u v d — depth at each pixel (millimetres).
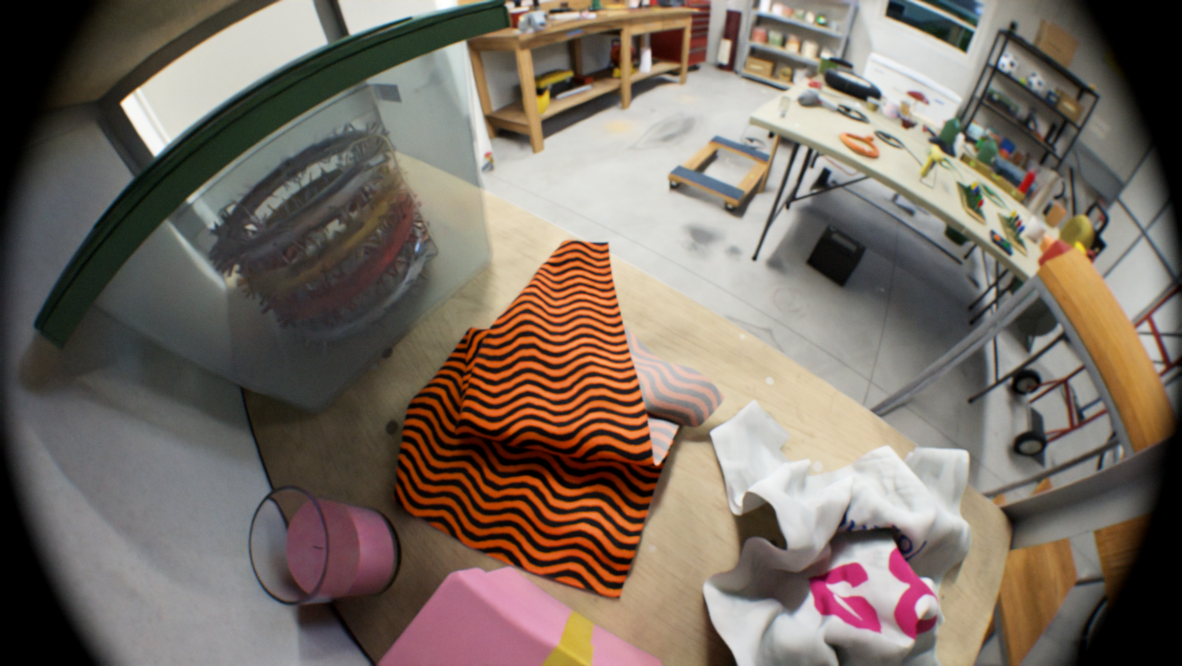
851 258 1387
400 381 306
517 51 1735
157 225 89
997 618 311
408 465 248
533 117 2147
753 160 2238
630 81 2705
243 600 116
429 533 227
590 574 208
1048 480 439
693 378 265
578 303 341
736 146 2106
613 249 1733
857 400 1182
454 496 244
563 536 221
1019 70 1208
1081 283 275
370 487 247
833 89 1431
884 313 1415
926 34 1828
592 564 212
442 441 267
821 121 1103
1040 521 123
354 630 175
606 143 2415
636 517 229
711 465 249
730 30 3217
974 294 1443
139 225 80
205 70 384
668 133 2495
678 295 345
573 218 1896
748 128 2578
